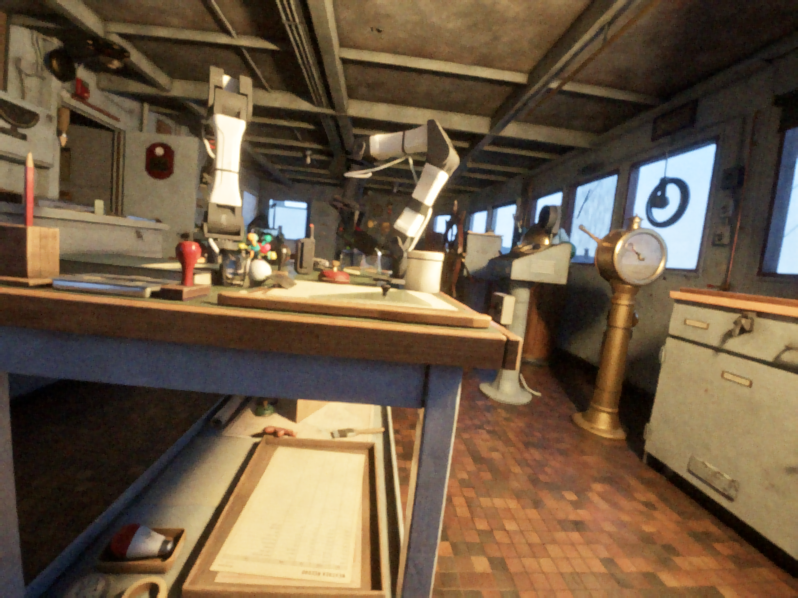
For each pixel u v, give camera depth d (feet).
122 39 7.912
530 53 7.151
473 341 1.207
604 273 6.532
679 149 7.740
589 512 4.213
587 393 8.566
